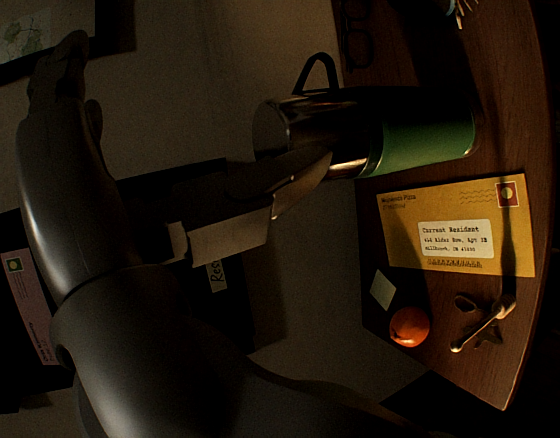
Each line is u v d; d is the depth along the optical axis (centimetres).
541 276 28.4
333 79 26.9
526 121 26.6
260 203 13.5
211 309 47.2
